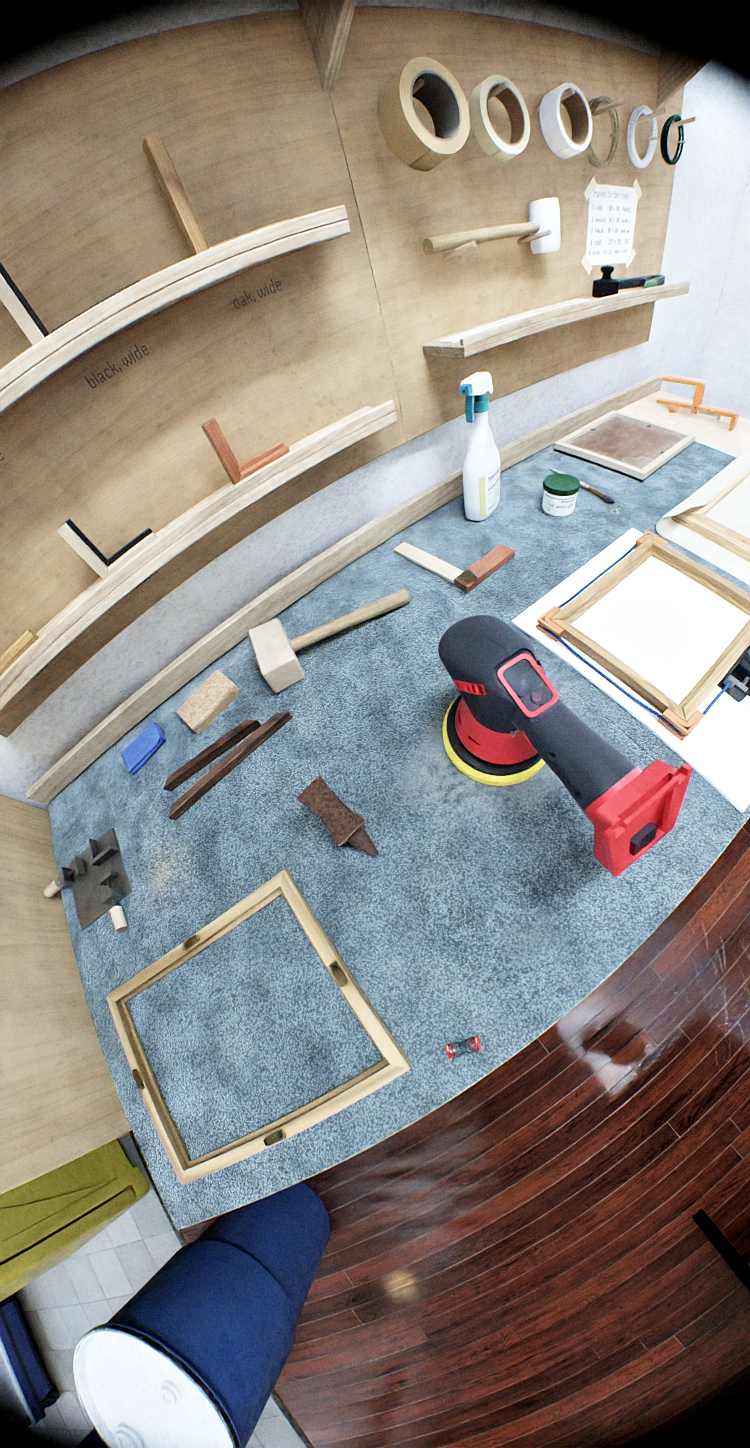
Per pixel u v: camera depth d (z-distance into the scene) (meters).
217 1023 0.414
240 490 0.461
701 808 0.372
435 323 0.463
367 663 0.601
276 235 0.256
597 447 0.701
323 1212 0.776
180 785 0.597
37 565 0.427
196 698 0.639
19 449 0.323
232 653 0.702
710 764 0.383
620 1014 0.875
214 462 0.476
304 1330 0.596
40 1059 0.362
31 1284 0.718
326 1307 0.632
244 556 0.633
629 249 0.453
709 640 0.448
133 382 0.345
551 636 0.519
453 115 0.194
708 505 0.540
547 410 0.731
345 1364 0.518
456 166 0.278
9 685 0.443
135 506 0.457
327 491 0.628
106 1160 0.904
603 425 0.741
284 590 0.685
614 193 0.351
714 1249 0.465
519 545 0.633
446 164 0.273
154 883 0.529
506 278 0.439
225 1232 0.601
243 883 0.493
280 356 0.410
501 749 0.404
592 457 0.685
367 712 0.560
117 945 0.498
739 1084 0.667
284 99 0.170
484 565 0.610
